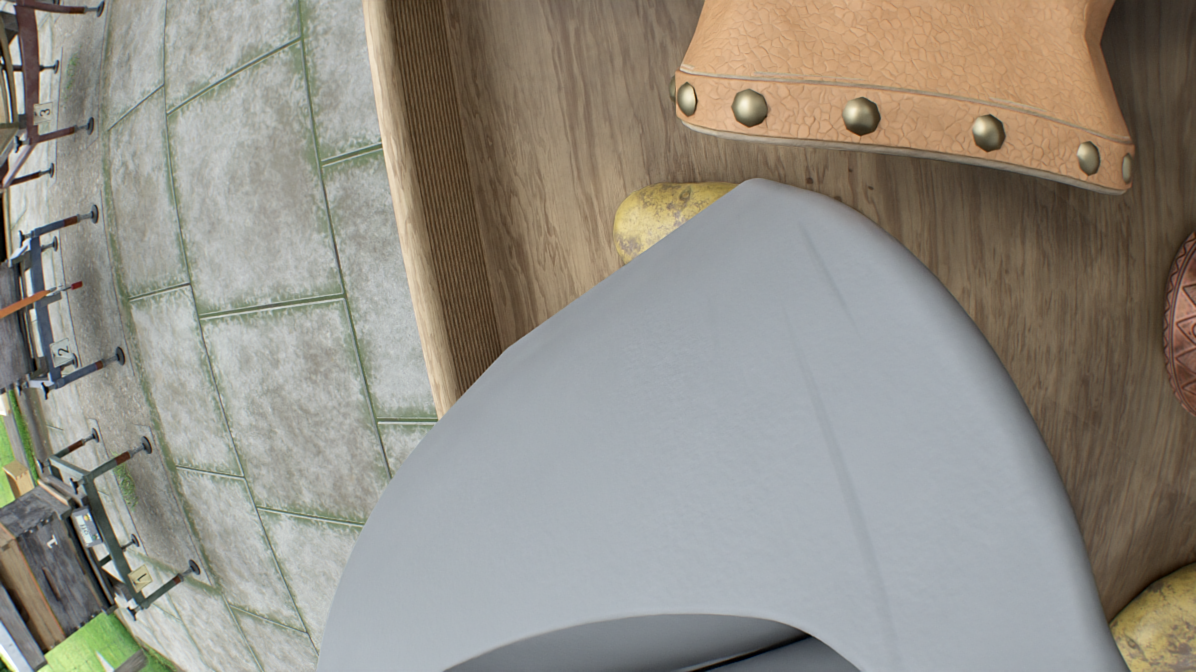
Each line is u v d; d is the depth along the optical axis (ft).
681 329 0.191
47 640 3.948
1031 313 0.649
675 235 0.302
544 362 0.261
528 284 0.882
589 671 0.176
